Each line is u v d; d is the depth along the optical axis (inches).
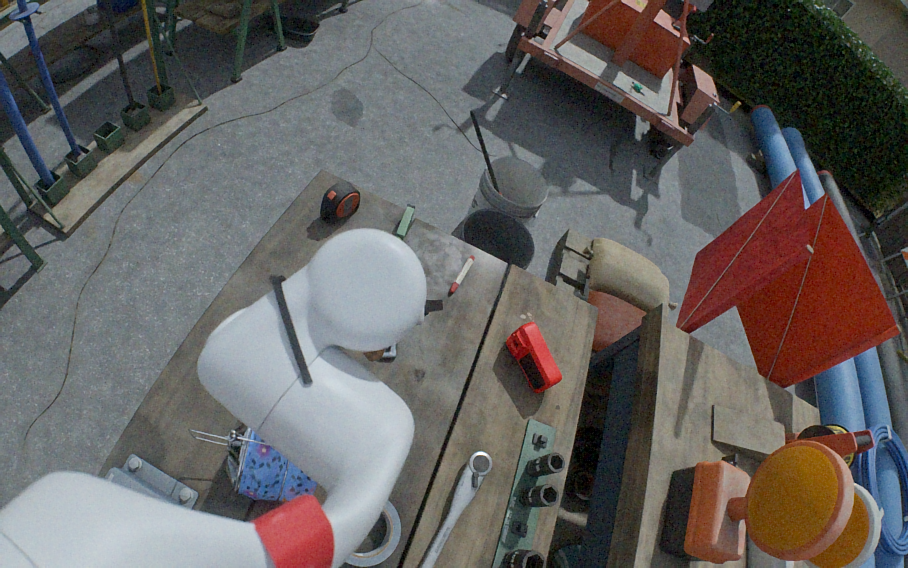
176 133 68.06
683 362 36.04
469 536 25.34
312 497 6.35
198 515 4.82
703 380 35.85
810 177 141.26
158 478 20.35
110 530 3.78
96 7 67.82
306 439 8.43
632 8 98.64
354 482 7.78
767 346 44.59
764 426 33.30
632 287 69.91
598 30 106.95
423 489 25.97
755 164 149.79
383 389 9.82
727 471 25.42
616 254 72.69
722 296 38.06
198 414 23.35
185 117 69.45
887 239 176.74
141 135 64.21
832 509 16.92
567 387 33.43
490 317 35.50
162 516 4.42
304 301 8.90
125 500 4.23
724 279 39.98
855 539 21.01
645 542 26.40
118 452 20.36
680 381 34.79
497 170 75.09
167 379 23.57
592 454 52.68
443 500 26.00
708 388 35.59
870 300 33.02
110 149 59.55
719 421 33.51
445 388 29.98
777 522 19.51
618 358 40.32
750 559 27.88
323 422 8.49
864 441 29.03
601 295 67.62
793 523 18.49
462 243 37.14
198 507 20.80
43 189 49.11
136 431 21.37
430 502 25.67
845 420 76.15
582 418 55.41
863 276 34.02
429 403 29.02
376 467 8.01
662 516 27.82
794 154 153.59
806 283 40.68
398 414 9.44
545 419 31.36
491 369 31.95
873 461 65.39
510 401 31.15
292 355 8.66
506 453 29.02
